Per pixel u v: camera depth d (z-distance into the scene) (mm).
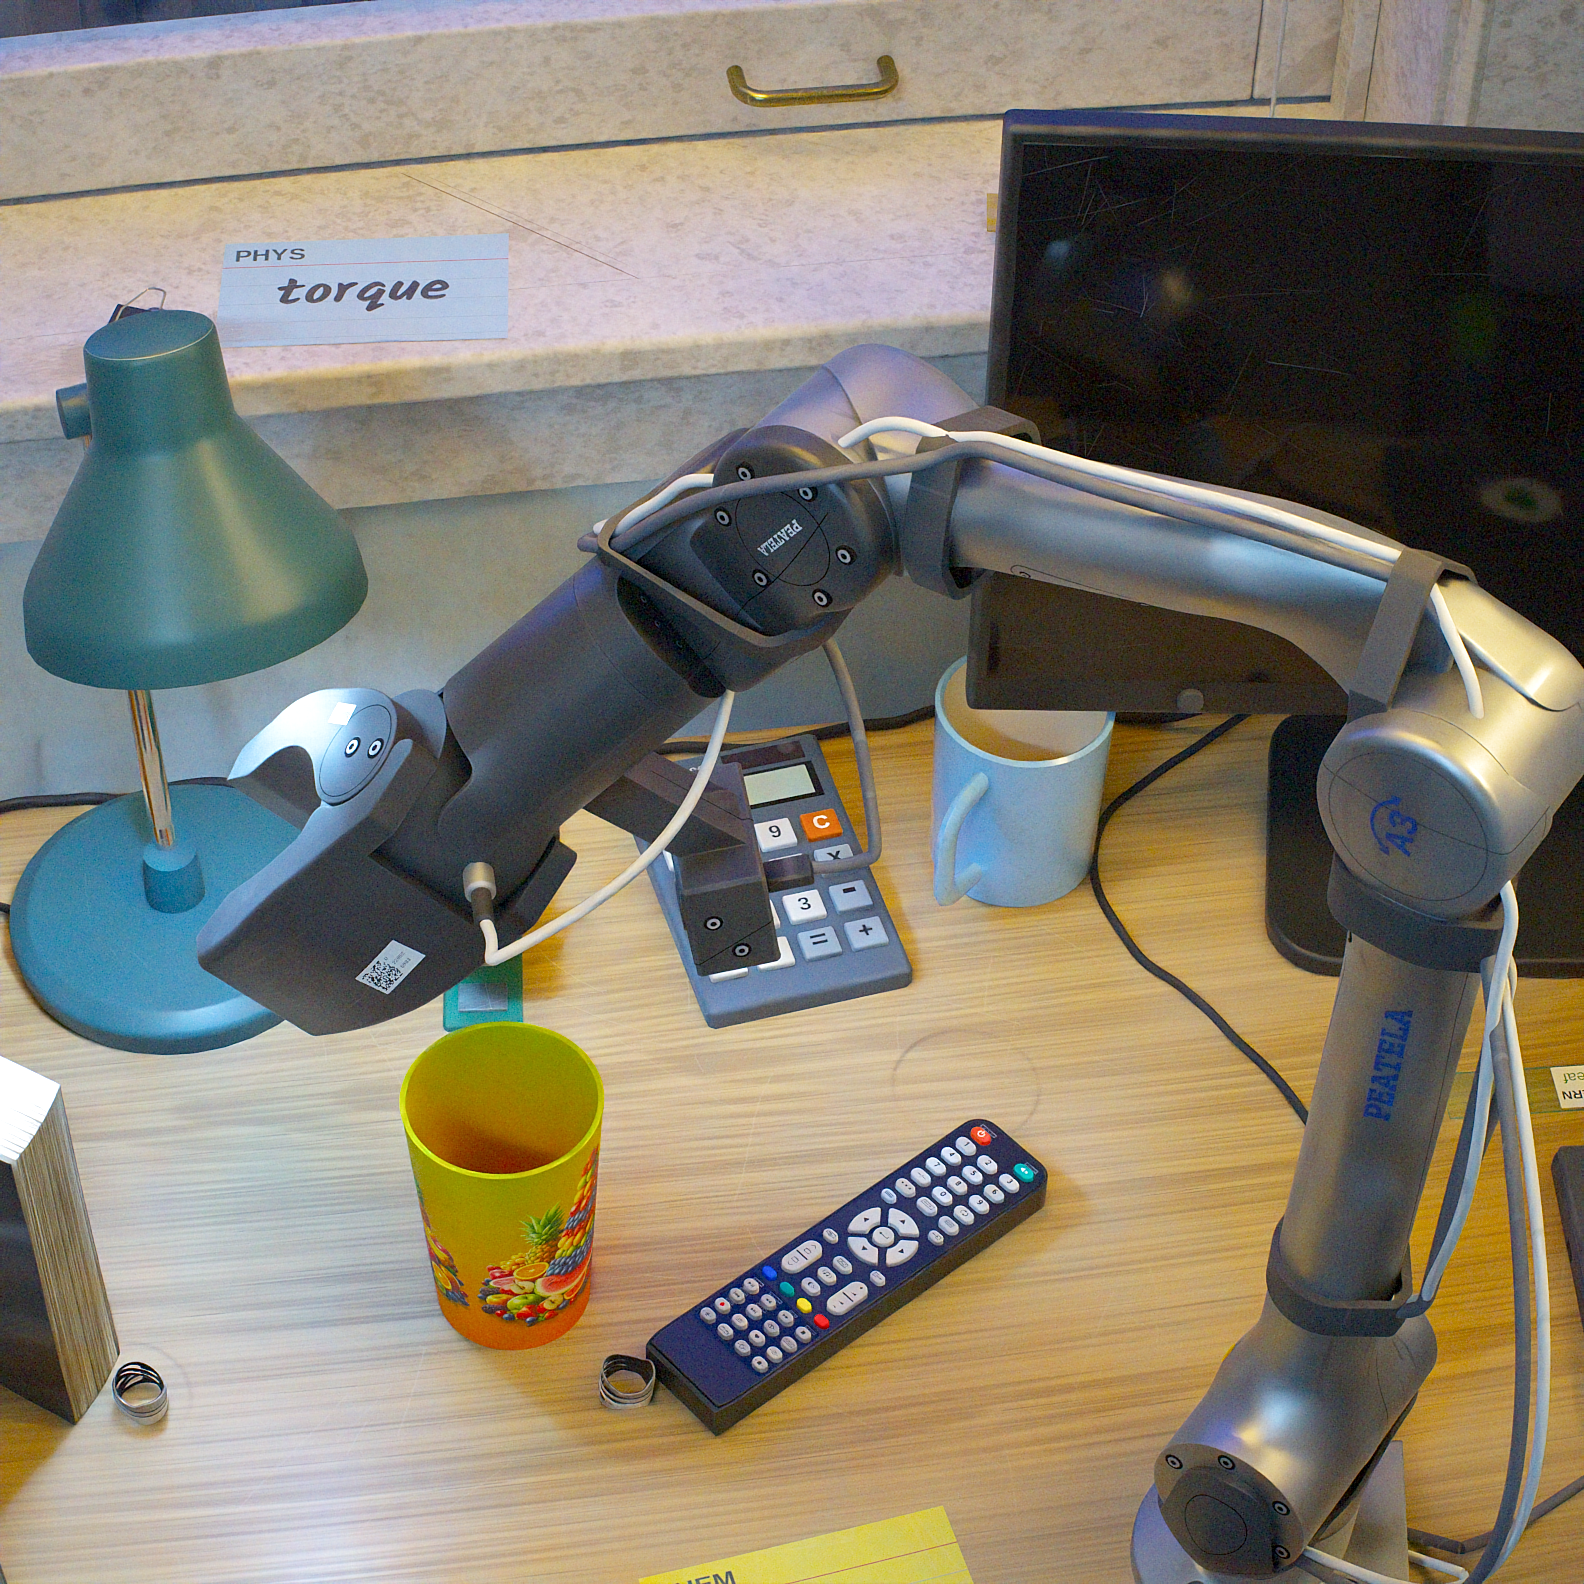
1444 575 1023
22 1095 1288
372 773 1198
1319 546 1010
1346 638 1034
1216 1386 1268
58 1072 1524
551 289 1498
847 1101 1525
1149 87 1600
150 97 1513
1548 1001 1574
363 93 1532
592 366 1477
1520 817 998
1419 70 1518
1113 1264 1464
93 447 1205
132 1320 1430
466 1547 1357
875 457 1091
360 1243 1463
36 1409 1396
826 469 1076
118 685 1195
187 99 1517
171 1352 1419
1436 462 1462
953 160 1574
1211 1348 1434
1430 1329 1293
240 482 1200
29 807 1639
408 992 1246
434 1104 1393
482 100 1546
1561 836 1632
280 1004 1254
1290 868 1613
